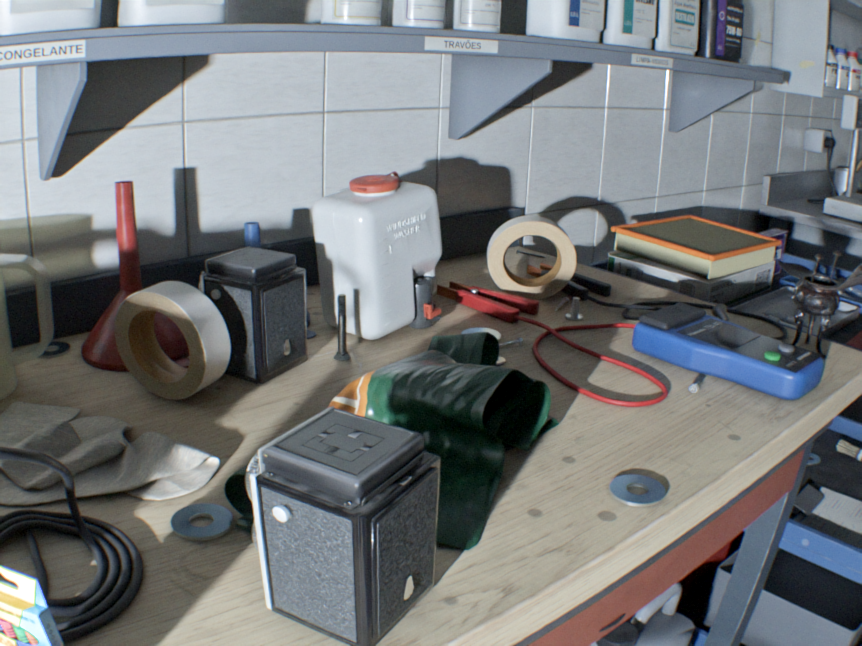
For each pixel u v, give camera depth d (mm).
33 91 738
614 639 920
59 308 821
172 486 554
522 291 1024
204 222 937
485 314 967
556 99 1282
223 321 689
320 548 391
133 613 416
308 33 711
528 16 1040
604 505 561
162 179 881
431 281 892
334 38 732
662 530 550
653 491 573
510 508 556
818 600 1348
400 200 825
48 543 471
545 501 566
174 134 872
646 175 1523
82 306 841
